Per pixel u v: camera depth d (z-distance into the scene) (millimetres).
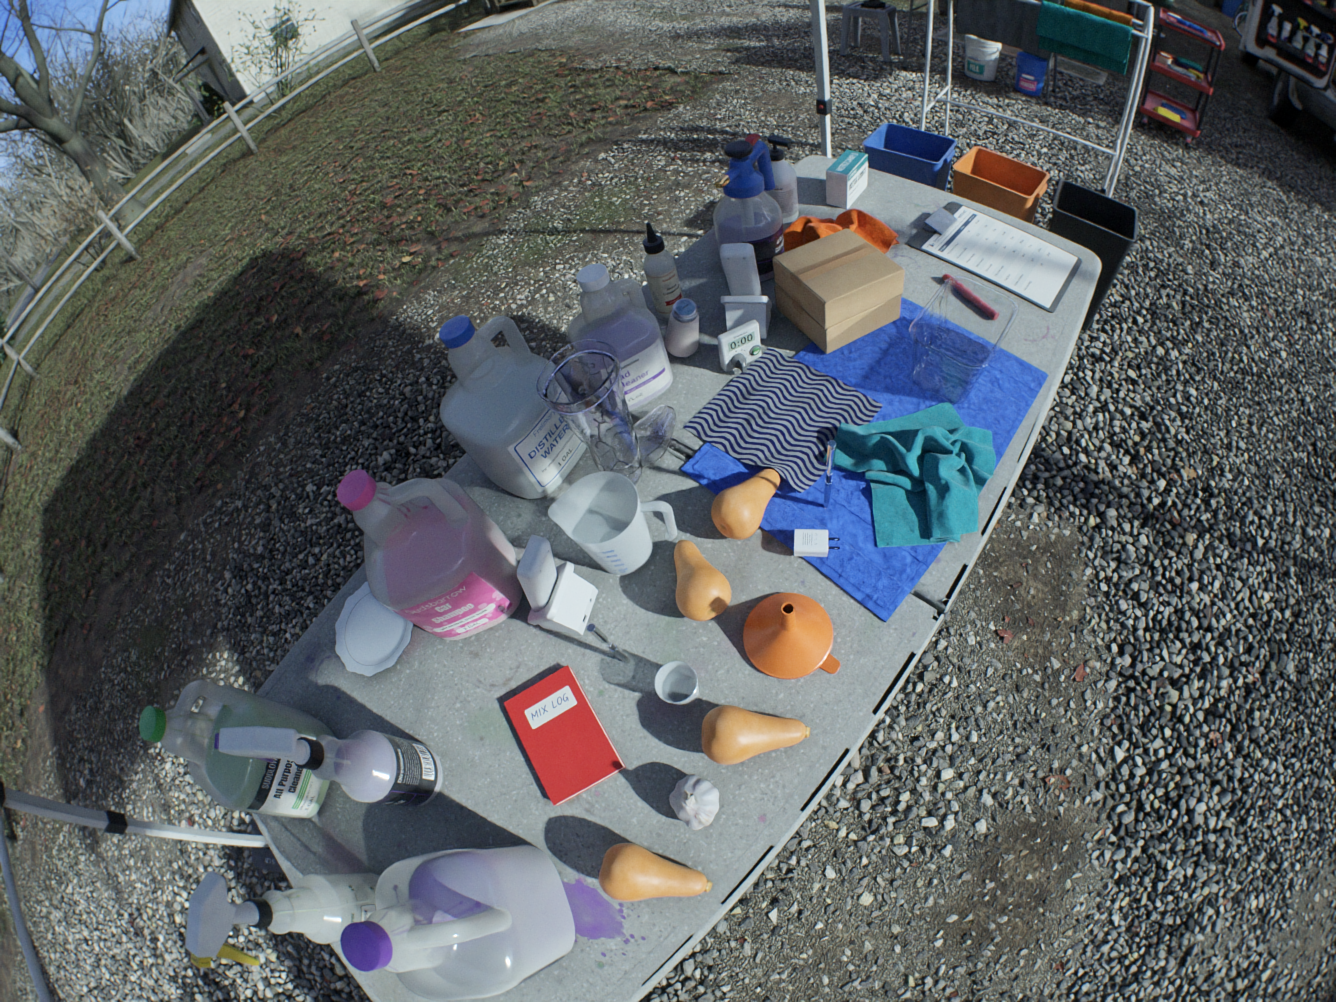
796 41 3691
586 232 2506
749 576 721
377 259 2955
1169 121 2216
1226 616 1106
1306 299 1531
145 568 2088
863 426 789
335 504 1973
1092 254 897
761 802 580
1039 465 1482
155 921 1189
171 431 2665
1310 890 615
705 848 564
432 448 1986
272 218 4039
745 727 572
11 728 1835
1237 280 1678
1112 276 1427
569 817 608
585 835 594
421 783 608
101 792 1501
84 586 2212
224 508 2128
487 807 629
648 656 694
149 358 3420
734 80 3305
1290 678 947
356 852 617
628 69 3841
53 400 4137
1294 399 1335
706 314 977
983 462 713
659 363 845
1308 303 1532
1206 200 1978
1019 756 1121
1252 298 1603
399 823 632
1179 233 1887
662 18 4798
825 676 638
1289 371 1397
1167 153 2242
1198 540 1243
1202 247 1808
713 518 731
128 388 3239
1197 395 1460
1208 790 917
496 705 697
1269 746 887
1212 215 1917
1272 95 2383
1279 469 1241
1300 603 1030
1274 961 562
